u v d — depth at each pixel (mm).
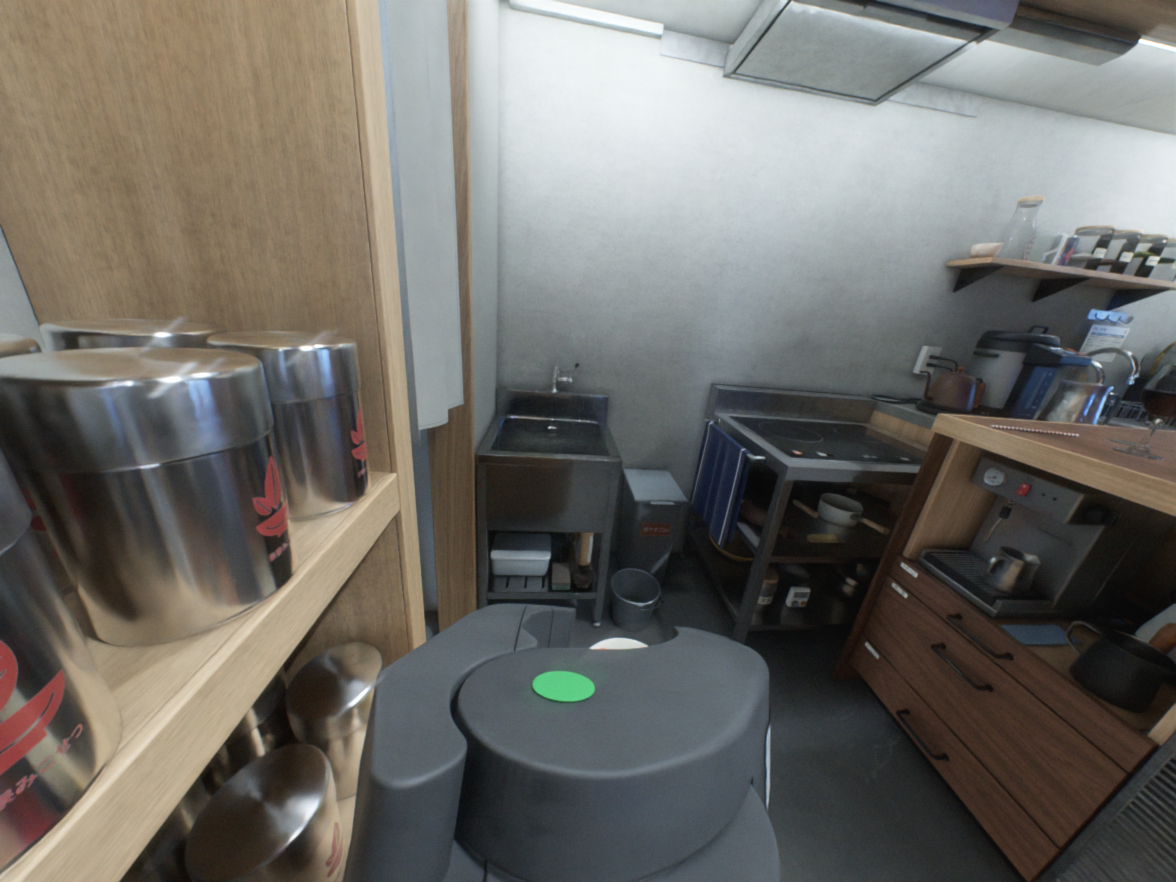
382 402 272
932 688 971
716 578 1441
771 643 1383
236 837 212
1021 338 1348
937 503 1020
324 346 204
